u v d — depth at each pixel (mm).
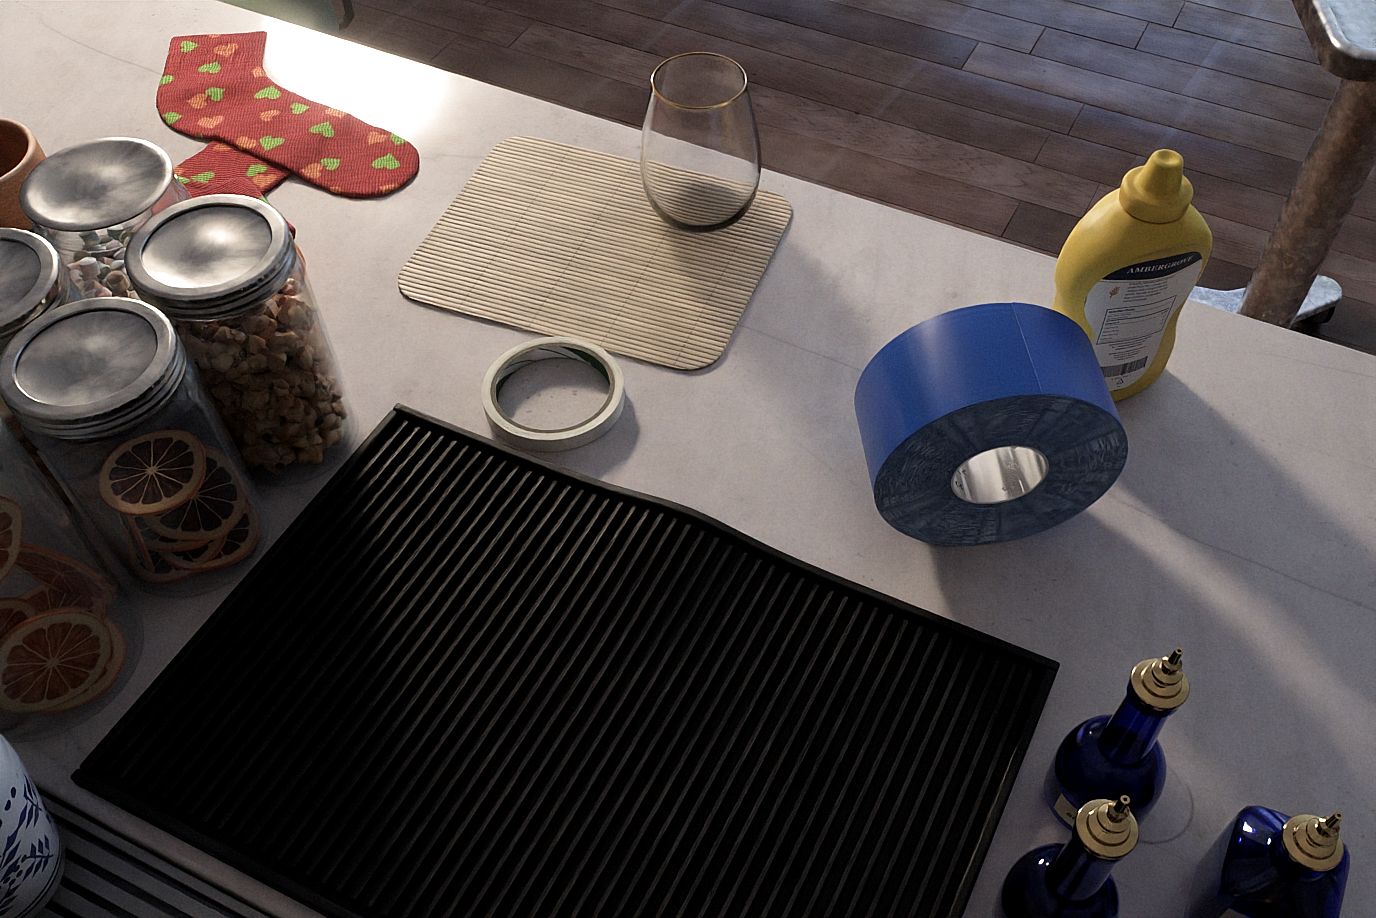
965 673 739
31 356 663
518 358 880
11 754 617
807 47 2945
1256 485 828
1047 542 800
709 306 924
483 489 813
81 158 762
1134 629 761
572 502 805
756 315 921
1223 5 3053
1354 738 718
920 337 726
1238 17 3023
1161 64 2907
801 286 940
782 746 711
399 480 823
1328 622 765
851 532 804
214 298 689
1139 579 783
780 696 726
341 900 658
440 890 654
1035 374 693
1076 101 2823
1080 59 2919
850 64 2905
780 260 957
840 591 774
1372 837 683
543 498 808
